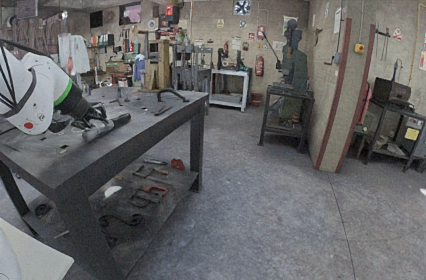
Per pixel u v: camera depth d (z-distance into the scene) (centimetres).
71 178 42.6
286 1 340.4
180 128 293.4
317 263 99.5
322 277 90.0
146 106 100.6
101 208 111.2
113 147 57.7
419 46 164.4
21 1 221.9
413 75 185.2
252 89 449.2
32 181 42.8
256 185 175.1
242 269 100.1
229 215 140.8
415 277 69.9
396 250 94.5
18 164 44.1
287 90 218.0
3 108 24.0
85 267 73.6
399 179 178.1
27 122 29.4
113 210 111.1
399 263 84.1
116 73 473.5
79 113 51.8
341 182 178.3
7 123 72.5
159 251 109.2
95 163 50.2
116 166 62.8
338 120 173.1
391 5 160.8
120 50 509.8
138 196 122.9
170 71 281.7
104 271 59.7
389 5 162.2
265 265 102.0
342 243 110.9
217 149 236.9
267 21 371.8
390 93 171.8
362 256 97.8
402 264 82.6
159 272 96.1
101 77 583.6
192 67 270.5
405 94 163.7
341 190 166.2
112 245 86.0
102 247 58.5
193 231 125.9
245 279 94.0
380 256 94.1
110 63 507.4
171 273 96.2
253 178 185.0
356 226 123.3
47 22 271.9
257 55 404.4
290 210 145.1
